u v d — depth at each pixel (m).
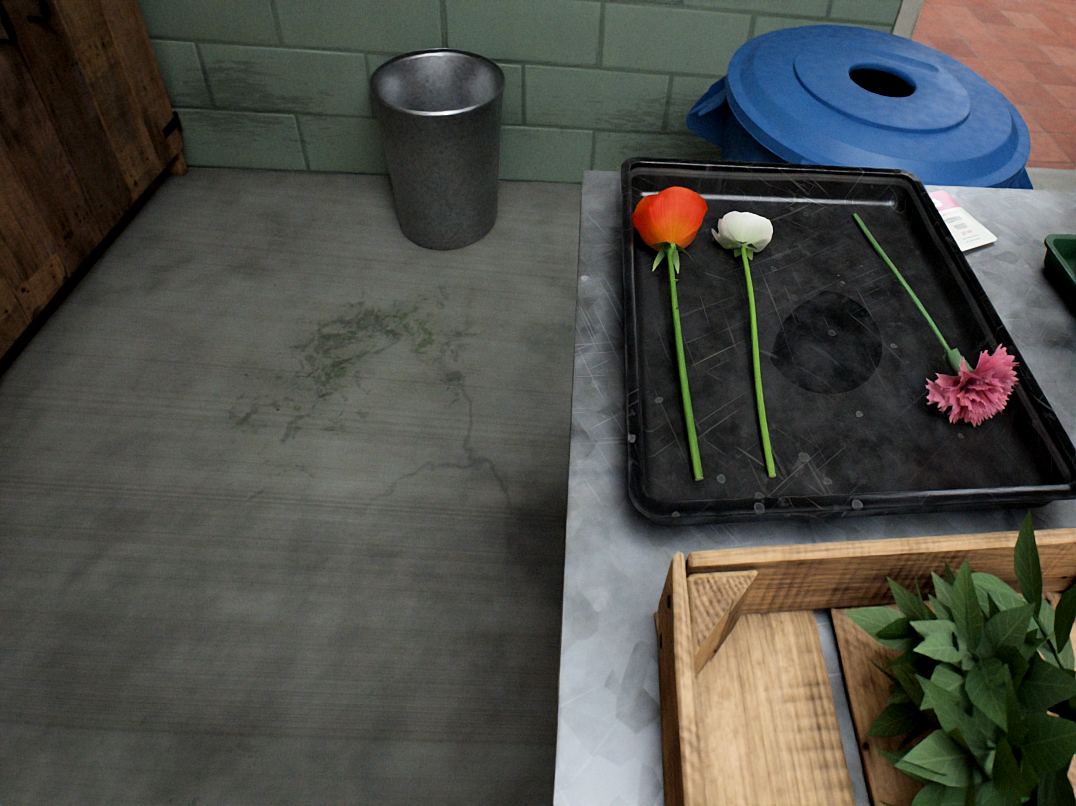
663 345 0.554
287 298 1.618
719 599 0.346
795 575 0.376
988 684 0.307
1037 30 3.732
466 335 1.609
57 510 1.189
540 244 1.885
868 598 0.404
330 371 1.481
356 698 1.042
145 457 1.281
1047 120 2.901
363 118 1.909
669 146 2.081
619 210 0.685
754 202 0.720
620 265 0.624
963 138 1.213
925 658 0.349
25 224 1.330
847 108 1.220
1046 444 0.500
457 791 0.975
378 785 0.968
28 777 0.916
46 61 1.360
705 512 0.412
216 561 1.161
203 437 1.326
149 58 1.681
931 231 0.683
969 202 0.781
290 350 1.508
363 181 1.986
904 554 0.378
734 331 0.576
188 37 1.722
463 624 1.140
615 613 0.397
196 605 1.108
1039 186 2.477
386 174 2.020
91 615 1.077
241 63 1.775
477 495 1.314
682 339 0.561
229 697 1.022
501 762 1.007
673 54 1.911
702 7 1.845
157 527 1.190
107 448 1.284
